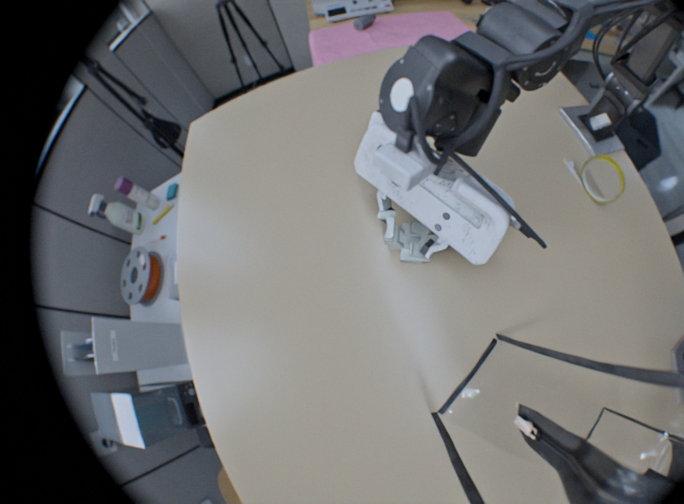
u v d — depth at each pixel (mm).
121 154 653
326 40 684
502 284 326
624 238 343
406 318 316
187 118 1211
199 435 675
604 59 802
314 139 405
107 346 264
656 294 308
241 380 287
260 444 258
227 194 377
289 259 341
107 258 550
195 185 388
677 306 297
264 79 1645
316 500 231
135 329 359
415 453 259
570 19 100
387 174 166
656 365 268
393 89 153
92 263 470
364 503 232
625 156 400
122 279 494
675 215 1018
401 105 151
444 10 769
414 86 138
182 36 944
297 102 438
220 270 337
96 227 509
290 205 367
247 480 234
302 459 254
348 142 400
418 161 161
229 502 469
